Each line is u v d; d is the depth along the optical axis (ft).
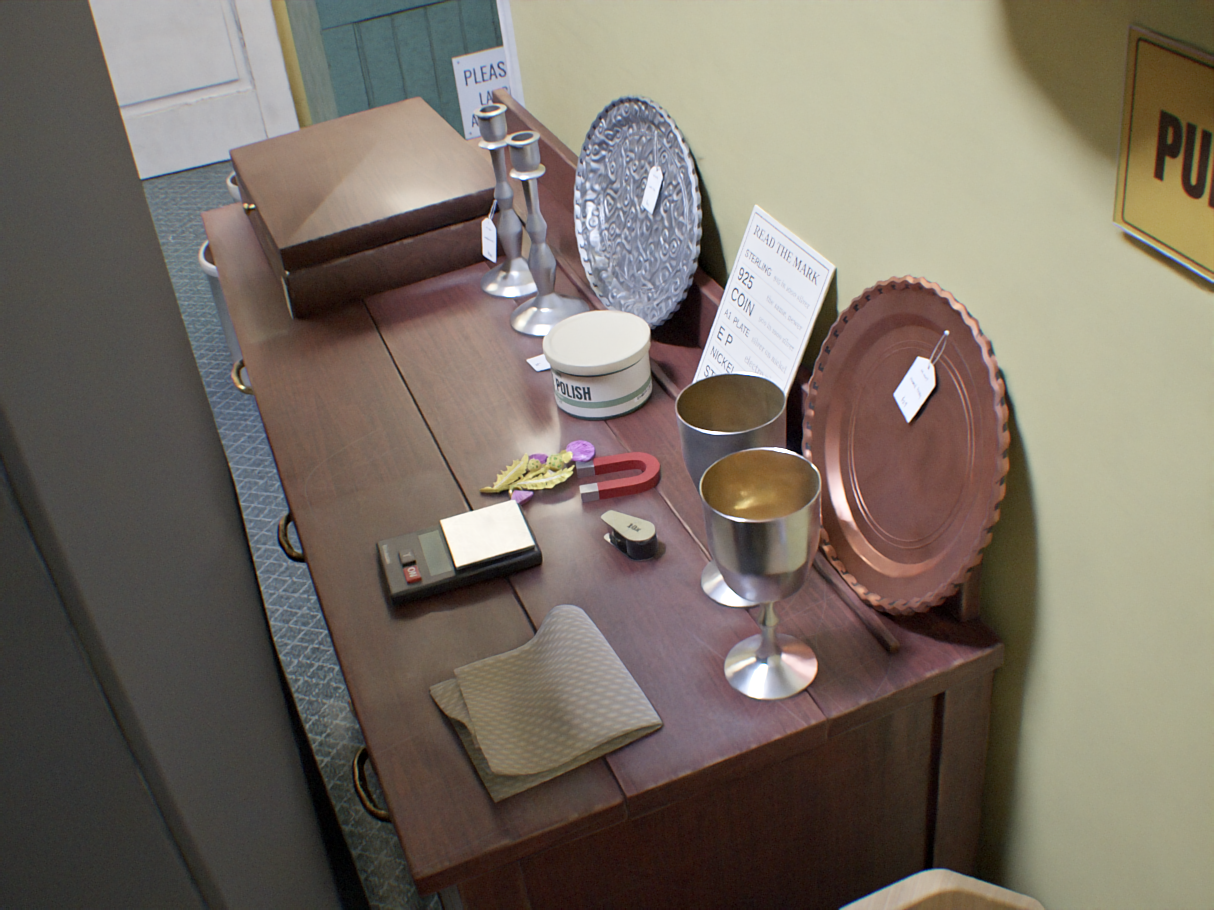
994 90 2.523
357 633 3.332
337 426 4.153
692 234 4.080
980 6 2.474
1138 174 2.169
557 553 3.507
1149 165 2.136
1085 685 2.854
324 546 3.647
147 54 13.938
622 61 4.492
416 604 3.400
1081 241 2.411
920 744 3.211
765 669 3.011
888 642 3.055
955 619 3.122
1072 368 2.565
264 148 5.517
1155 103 2.074
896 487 3.163
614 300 4.551
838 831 3.264
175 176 14.645
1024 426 2.799
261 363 4.552
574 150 5.353
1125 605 2.620
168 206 13.908
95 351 1.671
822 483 3.398
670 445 3.855
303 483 3.913
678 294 4.125
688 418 3.142
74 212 1.874
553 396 4.148
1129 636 2.636
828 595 3.248
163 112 14.298
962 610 3.080
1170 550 2.424
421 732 3.022
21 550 1.009
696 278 4.152
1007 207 2.610
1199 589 2.369
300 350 4.594
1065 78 2.302
